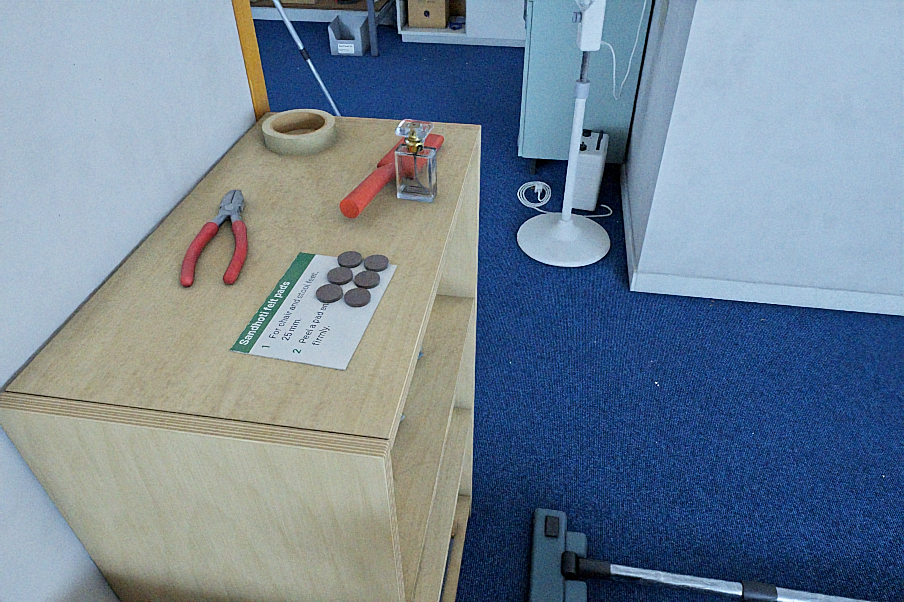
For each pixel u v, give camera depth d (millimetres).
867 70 1628
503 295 2142
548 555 1389
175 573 639
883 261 1953
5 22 494
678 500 1533
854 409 1749
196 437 485
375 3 4160
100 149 613
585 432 1693
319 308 594
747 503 1526
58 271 574
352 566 572
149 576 653
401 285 622
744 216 1933
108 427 495
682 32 1736
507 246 2365
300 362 540
